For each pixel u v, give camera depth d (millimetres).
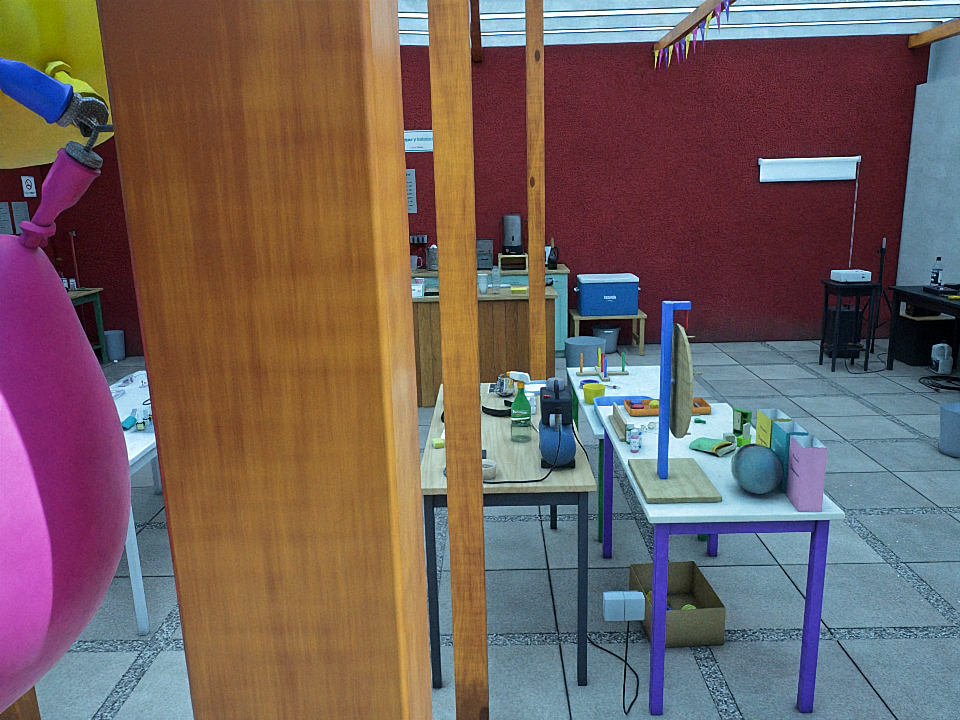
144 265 286
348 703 330
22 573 308
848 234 7719
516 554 3556
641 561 3460
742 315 7931
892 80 7364
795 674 2647
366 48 268
